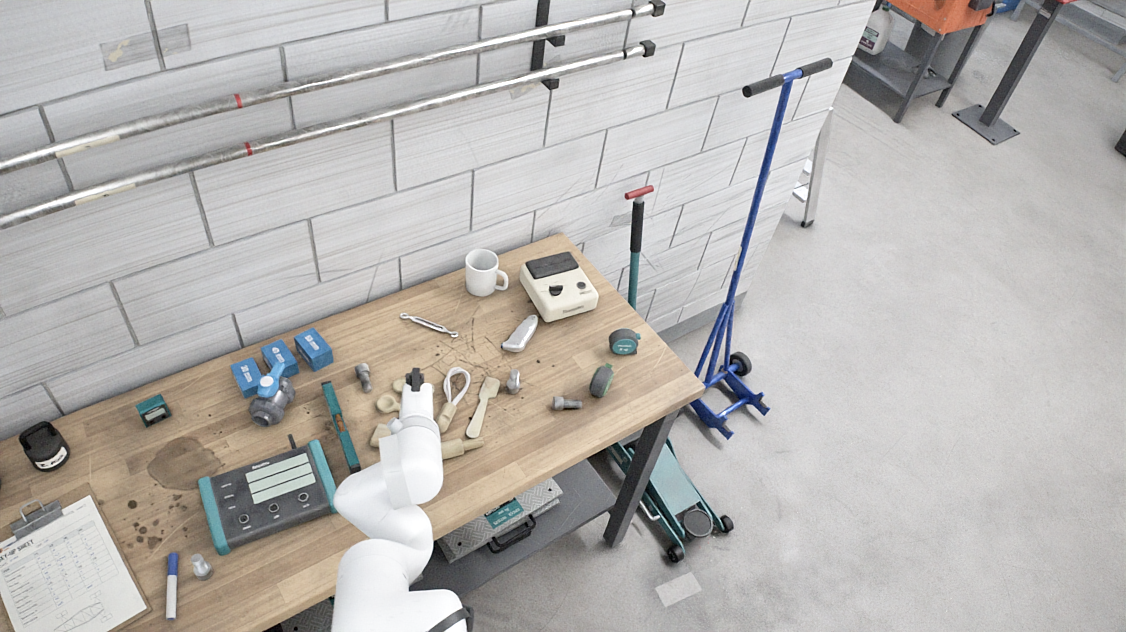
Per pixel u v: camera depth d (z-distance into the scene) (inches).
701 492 103.14
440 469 40.52
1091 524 106.00
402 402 45.81
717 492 103.42
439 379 67.38
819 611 93.60
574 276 74.61
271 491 56.74
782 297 130.68
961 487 108.28
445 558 84.87
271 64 51.08
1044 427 117.62
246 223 59.04
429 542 40.27
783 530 100.67
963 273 140.75
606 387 66.47
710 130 86.45
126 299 57.42
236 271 61.76
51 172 47.08
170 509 56.56
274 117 54.03
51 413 60.47
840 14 85.00
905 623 93.50
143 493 57.12
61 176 47.69
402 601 31.71
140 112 48.03
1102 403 122.61
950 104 184.39
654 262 100.55
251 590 53.30
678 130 82.92
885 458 110.34
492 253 73.70
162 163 51.47
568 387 68.37
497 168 70.74
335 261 67.27
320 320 70.41
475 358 69.41
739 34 77.34
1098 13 231.22
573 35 64.71
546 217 80.24
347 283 70.07
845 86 183.08
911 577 97.91
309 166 58.68
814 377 119.28
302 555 55.45
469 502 59.74
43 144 45.50
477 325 72.12
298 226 62.17
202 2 45.47
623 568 94.66
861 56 180.25
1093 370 127.67
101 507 55.89
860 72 189.02
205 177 54.18
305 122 55.77
